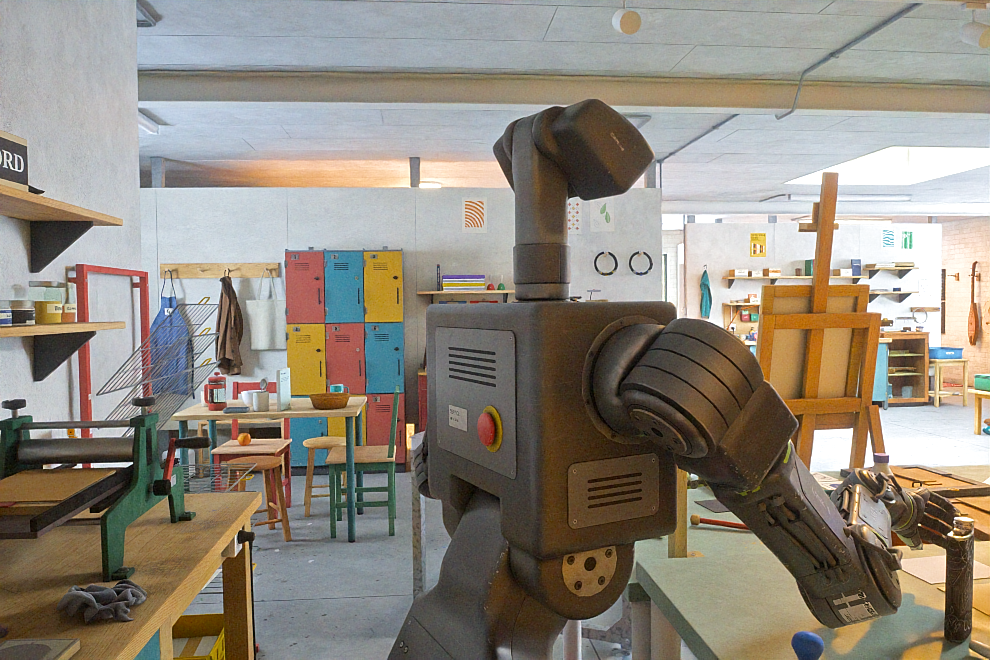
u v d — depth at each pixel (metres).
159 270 5.874
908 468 2.037
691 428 0.588
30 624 1.277
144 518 1.931
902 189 8.061
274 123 4.865
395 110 4.588
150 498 1.713
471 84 3.929
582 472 0.683
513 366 0.699
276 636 2.914
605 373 0.662
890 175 7.675
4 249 1.863
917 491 1.074
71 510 1.388
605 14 3.095
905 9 3.047
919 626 0.984
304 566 3.707
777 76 3.969
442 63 3.705
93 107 2.386
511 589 0.747
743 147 5.804
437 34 3.303
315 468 5.721
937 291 9.341
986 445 6.493
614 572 0.730
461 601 0.779
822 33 3.328
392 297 5.703
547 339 0.664
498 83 3.942
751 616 1.029
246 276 5.919
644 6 3.013
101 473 1.603
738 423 0.604
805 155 6.135
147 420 1.678
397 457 5.747
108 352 2.481
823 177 2.403
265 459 4.182
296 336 5.645
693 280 9.038
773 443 0.621
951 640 0.936
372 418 5.719
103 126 2.461
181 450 3.977
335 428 5.695
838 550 0.687
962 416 8.128
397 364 5.723
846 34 3.340
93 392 2.362
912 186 7.852
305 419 5.672
